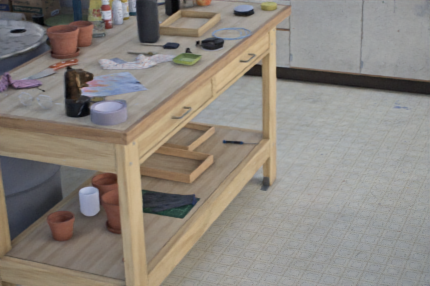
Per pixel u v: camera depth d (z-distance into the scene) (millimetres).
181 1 4008
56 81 3145
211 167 3881
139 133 2761
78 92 2799
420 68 5211
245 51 3700
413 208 4004
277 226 3887
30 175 3674
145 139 2925
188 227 3388
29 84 3096
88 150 2852
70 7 6655
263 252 3685
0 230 3195
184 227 3389
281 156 4572
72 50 3395
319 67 5459
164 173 3777
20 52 3469
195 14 3850
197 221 3441
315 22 5358
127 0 3854
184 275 3538
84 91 3036
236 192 3816
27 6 6325
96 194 3464
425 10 5070
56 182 3856
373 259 3608
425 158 4497
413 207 4013
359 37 5285
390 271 3520
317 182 4279
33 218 3745
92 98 2957
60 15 6380
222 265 3599
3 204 3192
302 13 5369
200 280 3500
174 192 3666
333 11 5287
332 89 5475
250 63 3777
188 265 3607
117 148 2804
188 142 4130
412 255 3628
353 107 5183
